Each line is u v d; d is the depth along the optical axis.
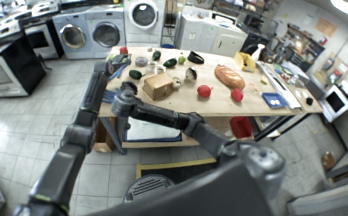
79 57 2.239
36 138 1.159
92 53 2.233
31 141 1.118
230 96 0.825
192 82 0.852
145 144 1.195
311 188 1.190
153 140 1.229
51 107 1.472
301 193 1.151
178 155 1.372
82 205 0.891
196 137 0.408
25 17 1.561
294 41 3.446
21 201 0.695
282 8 3.545
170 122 0.435
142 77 0.809
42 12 1.647
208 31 2.139
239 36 2.236
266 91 0.966
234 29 2.212
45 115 1.376
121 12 1.708
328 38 2.104
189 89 0.800
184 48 2.412
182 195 0.116
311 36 2.615
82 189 0.981
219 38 2.278
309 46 2.883
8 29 0.930
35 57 1.500
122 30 1.970
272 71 1.245
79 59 2.279
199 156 1.397
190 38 2.242
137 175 1.171
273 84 1.041
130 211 0.100
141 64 0.863
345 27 1.387
